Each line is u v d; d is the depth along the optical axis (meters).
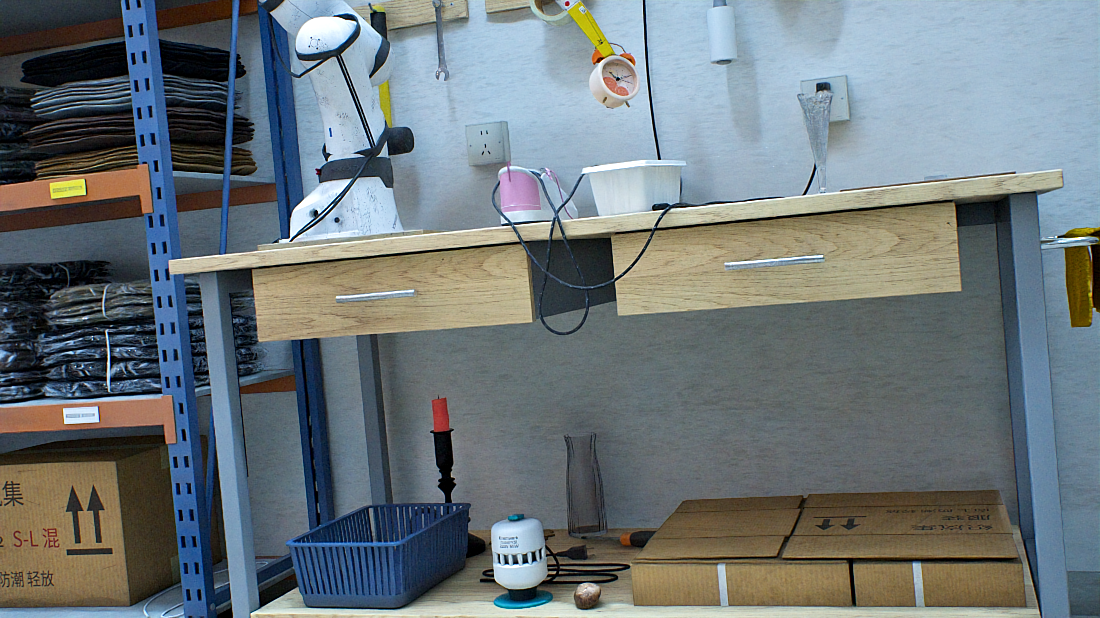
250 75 2.719
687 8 2.391
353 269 1.964
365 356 2.577
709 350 2.420
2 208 2.320
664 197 1.884
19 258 2.958
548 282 1.965
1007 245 2.149
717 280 1.772
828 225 1.716
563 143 2.492
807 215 1.872
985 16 2.216
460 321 1.909
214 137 2.460
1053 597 1.652
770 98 2.350
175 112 2.300
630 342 2.473
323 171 2.142
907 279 1.686
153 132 2.200
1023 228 1.634
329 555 2.034
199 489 2.233
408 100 2.598
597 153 2.469
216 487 2.819
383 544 1.986
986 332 2.250
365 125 2.083
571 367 2.517
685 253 1.785
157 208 2.208
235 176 2.515
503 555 1.960
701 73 2.390
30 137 2.390
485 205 2.556
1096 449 2.203
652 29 2.416
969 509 2.030
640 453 2.481
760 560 1.854
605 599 1.956
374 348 2.584
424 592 2.088
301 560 2.055
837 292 1.718
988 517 1.964
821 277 1.723
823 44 2.311
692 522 2.124
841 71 2.304
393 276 1.942
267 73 2.648
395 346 2.646
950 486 2.288
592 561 2.206
